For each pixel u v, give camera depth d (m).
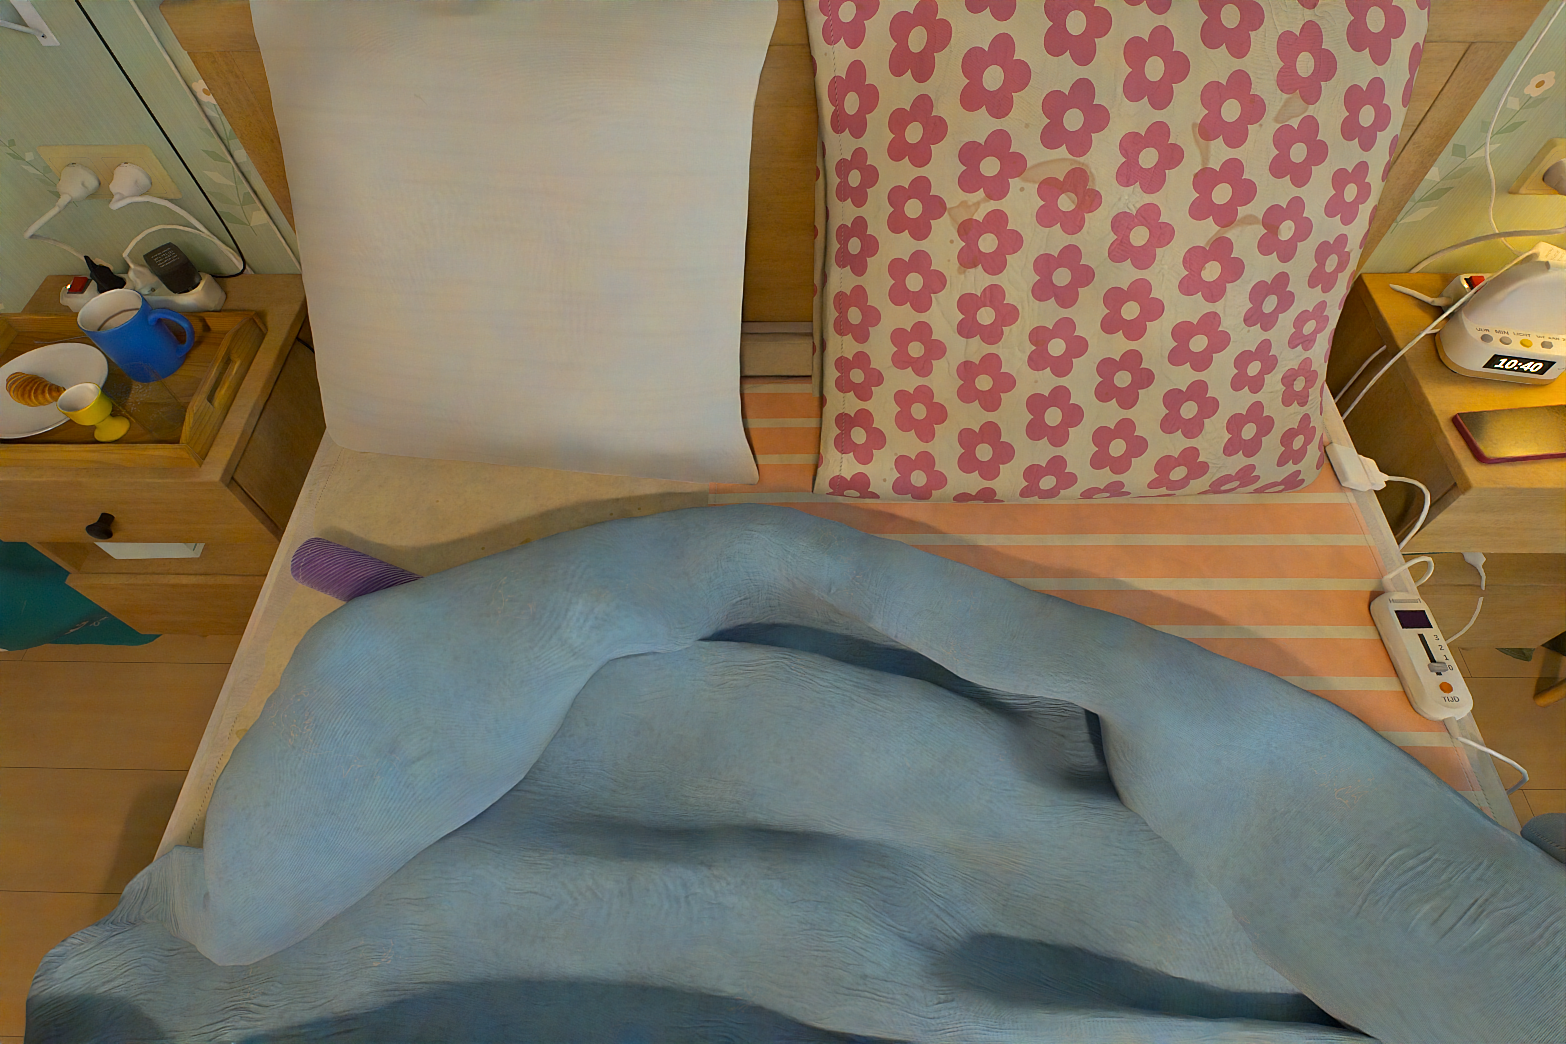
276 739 0.729
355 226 0.863
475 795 0.765
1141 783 0.716
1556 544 1.107
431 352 0.902
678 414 0.937
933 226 0.858
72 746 1.432
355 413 1.010
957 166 0.831
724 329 0.928
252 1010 0.709
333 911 0.743
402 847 0.744
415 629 0.794
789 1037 0.686
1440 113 0.969
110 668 1.509
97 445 1.023
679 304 0.890
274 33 0.859
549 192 0.835
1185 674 0.720
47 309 1.209
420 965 0.736
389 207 0.853
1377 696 0.890
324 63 0.825
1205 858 0.711
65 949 0.757
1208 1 0.782
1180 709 0.701
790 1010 0.686
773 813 0.790
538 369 0.897
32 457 1.032
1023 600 0.816
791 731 0.782
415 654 0.786
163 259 1.144
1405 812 0.682
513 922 0.736
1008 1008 0.654
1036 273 0.851
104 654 1.525
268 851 0.705
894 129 0.853
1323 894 0.676
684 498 1.054
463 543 1.023
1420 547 1.120
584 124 0.803
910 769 0.745
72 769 1.410
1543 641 1.349
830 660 0.817
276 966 0.730
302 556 0.951
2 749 1.431
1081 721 0.847
